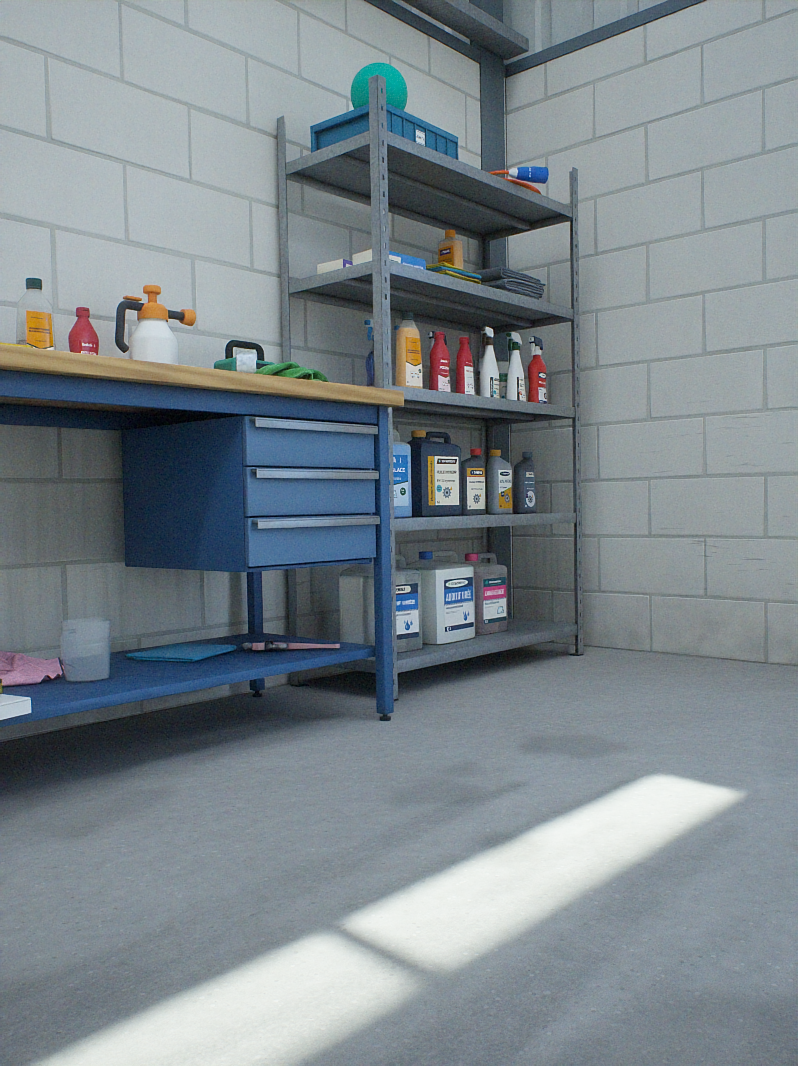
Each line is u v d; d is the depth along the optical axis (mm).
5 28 2430
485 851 1607
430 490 3146
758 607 3407
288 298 3075
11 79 2444
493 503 3483
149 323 2540
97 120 2624
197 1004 1127
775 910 1354
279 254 3118
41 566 2521
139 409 2550
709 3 3434
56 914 1387
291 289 3066
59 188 2545
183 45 2832
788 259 3287
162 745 2376
